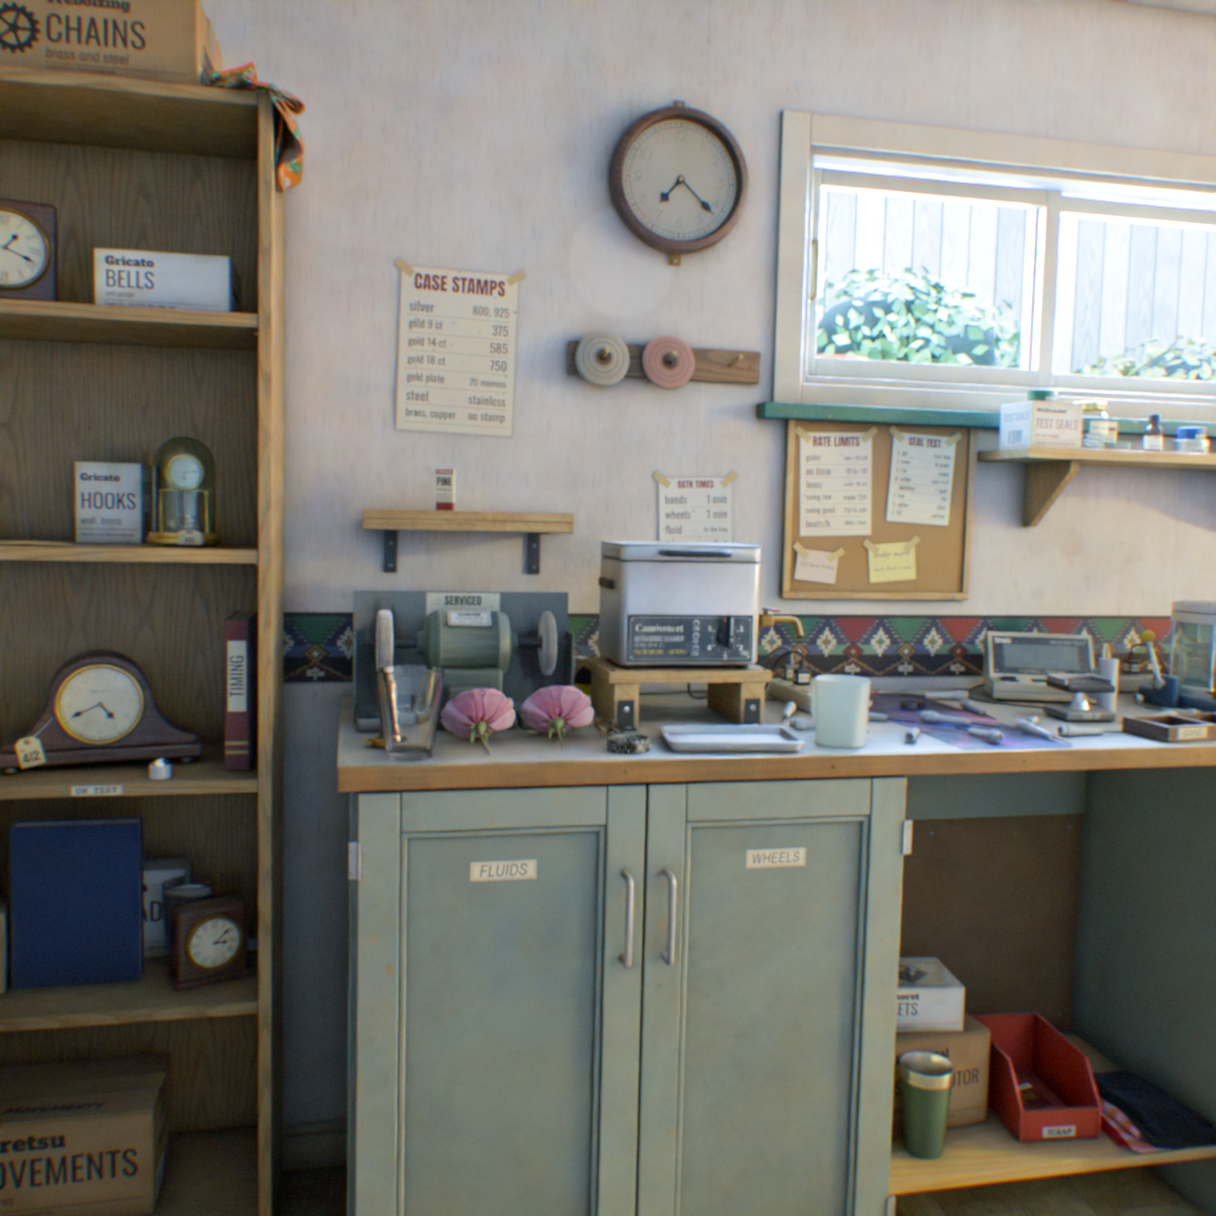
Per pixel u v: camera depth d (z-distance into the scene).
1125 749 1.762
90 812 1.989
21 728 1.954
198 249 1.956
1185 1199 2.100
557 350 2.120
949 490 2.304
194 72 1.694
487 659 1.789
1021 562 2.366
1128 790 2.267
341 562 2.065
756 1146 1.696
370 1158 1.557
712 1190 1.685
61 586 1.950
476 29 2.043
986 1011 2.393
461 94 2.046
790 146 2.175
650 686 2.211
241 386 1.988
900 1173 1.896
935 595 2.312
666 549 1.797
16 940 1.814
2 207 1.691
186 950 1.819
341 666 2.079
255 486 2.006
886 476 2.274
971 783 2.336
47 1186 1.780
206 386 1.976
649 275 2.147
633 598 1.821
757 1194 1.702
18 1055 1.994
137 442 1.958
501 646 1.786
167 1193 1.877
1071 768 1.743
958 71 2.251
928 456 2.288
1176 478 2.432
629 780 1.590
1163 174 2.355
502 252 2.084
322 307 2.023
